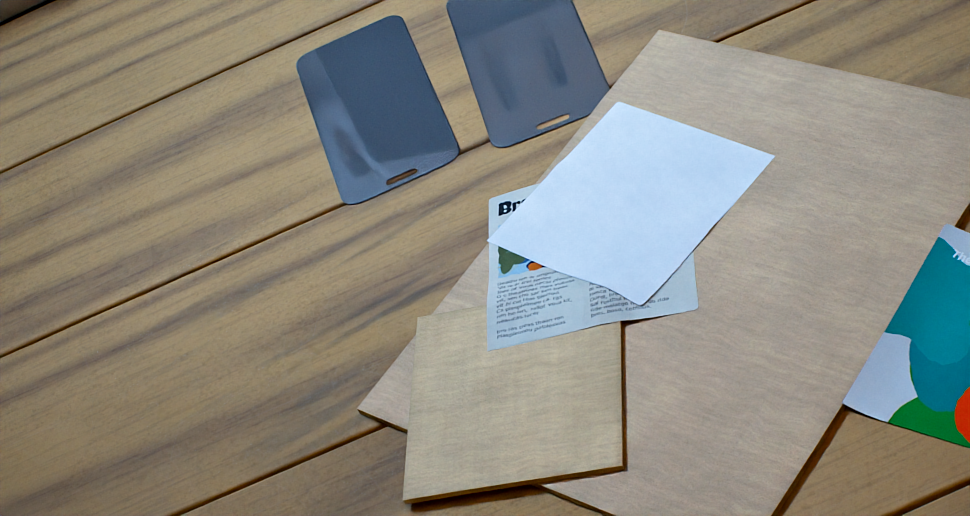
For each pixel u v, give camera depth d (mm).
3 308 1012
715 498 769
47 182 1079
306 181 1002
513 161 960
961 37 917
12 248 1046
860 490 754
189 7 1157
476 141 980
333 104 1039
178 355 940
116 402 931
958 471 745
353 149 1006
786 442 777
